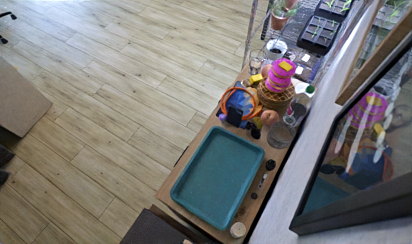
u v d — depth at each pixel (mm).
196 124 2033
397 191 161
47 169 1895
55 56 2513
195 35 2571
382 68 337
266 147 1094
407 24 364
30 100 1979
